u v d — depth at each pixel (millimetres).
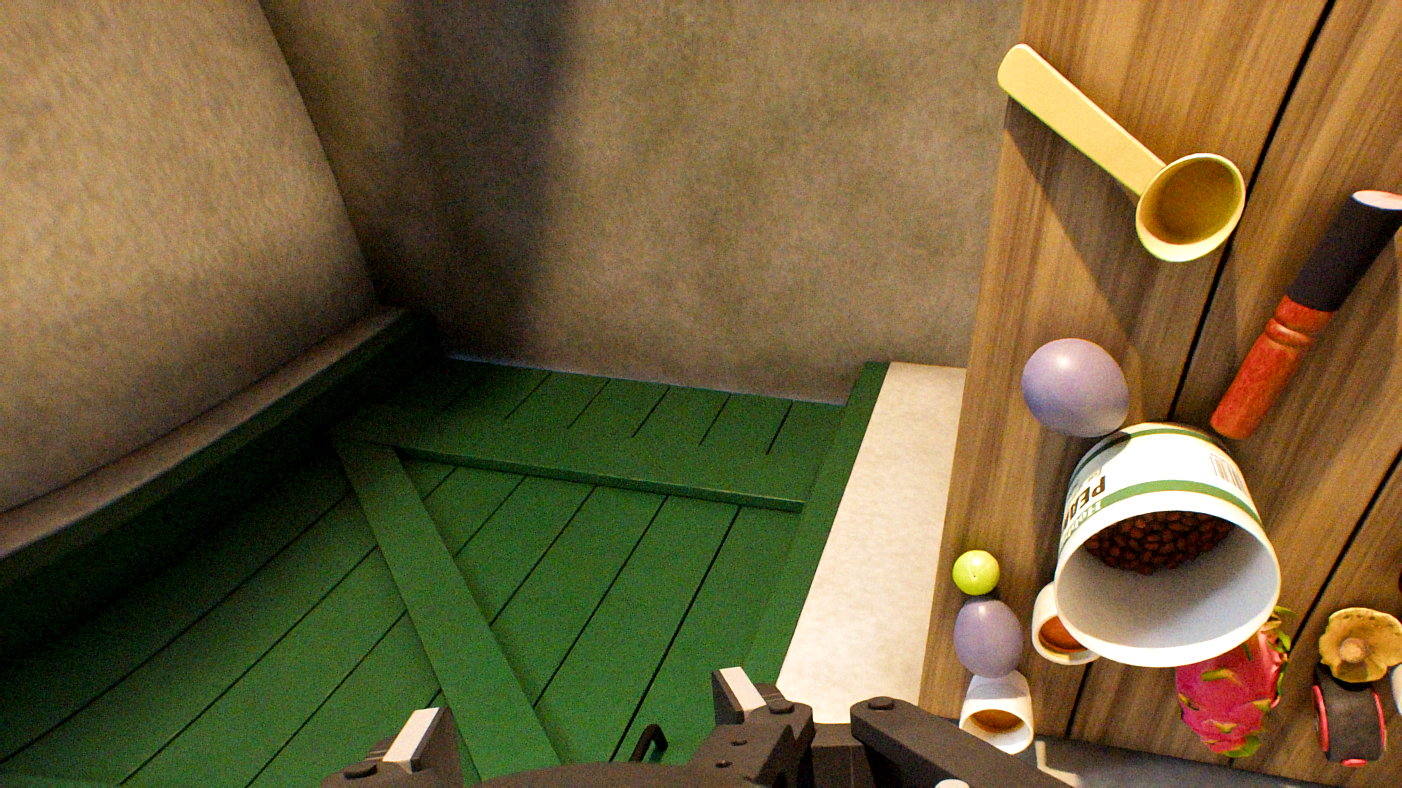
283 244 1454
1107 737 836
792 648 965
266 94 1413
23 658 1072
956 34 1199
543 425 1502
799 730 154
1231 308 564
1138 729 819
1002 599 756
